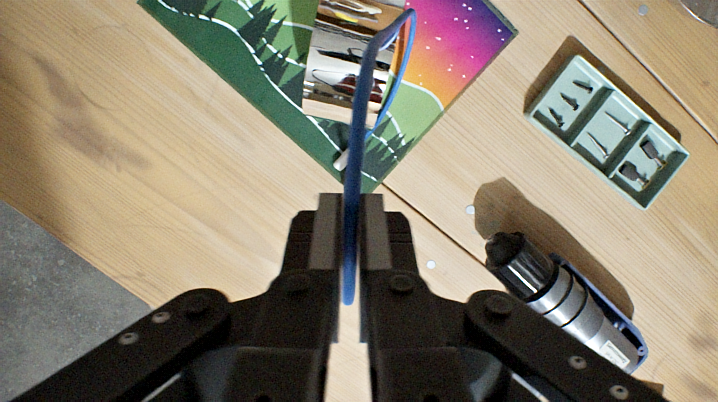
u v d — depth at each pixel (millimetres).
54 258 1325
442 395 68
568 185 414
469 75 387
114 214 400
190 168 395
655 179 413
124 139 387
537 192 414
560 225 422
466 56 384
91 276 1341
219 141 391
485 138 401
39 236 1308
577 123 399
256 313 95
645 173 412
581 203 418
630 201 408
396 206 411
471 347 90
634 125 402
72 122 382
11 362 1388
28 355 1386
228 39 372
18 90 374
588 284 402
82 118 382
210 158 394
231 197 402
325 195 130
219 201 402
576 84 389
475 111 396
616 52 390
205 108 385
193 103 383
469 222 417
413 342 83
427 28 378
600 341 392
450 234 419
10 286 1336
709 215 427
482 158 405
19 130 381
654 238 429
